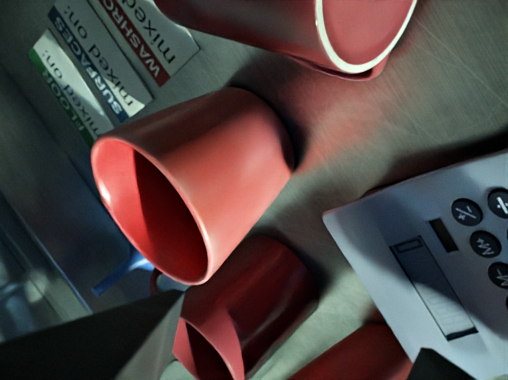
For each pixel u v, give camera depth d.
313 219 0.438
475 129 0.306
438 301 0.359
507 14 0.263
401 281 0.361
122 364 0.056
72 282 0.655
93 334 0.060
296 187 0.431
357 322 0.473
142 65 0.477
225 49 0.401
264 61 0.382
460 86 0.298
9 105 0.654
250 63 0.392
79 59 0.536
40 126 0.667
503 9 0.263
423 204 0.332
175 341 0.494
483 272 0.332
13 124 0.652
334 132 0.375
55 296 0.661
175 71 0.450
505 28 0.267
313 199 0.426
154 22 0.434
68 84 0.577
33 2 0.538
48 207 0.656
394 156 0.353
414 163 0.346
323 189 0.413
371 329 0.448
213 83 0.429
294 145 0.408
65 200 0.667
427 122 0.324
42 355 0.053
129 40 0.467
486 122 0.300
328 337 0.515
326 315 0.498
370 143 0.360
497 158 0.289
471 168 0.301
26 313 0.643
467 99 0.300
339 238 0.371
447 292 0.354
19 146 0.652
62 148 0.675
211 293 0.451
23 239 0.655
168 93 0.474
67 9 0.503
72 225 0.666
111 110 0.551
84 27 0.501
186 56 0.431
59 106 0.620
